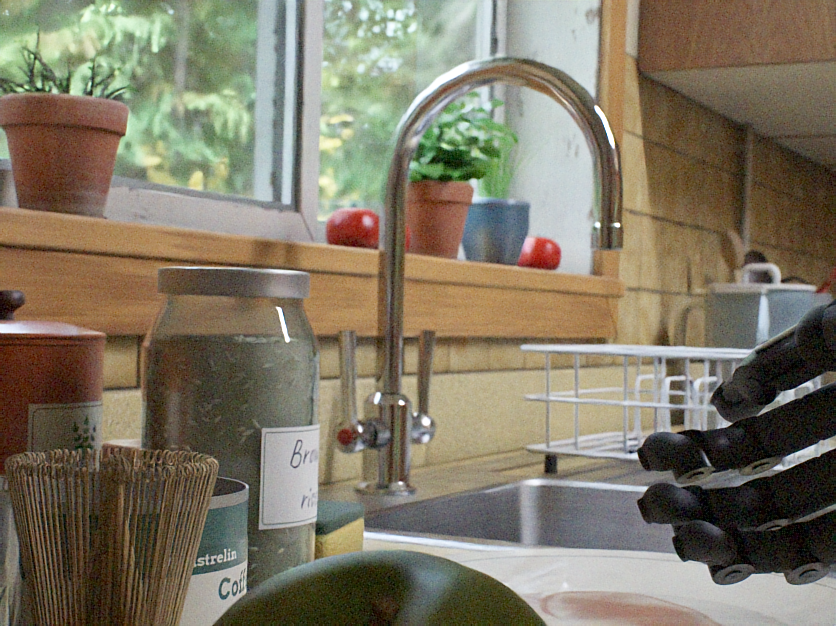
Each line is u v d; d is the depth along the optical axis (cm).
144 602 38.3
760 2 208.4
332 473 133.7
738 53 209.6
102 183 107.5
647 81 221.1
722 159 259.9
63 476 36.1
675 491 41.6
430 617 29.4
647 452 42.5
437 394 153.1
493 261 176.4
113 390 109.0
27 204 106.3
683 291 240.6
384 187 125.4
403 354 151.2
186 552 39.4
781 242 301.3
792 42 206.4
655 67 214.8
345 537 89.2
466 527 128.5
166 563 36.9
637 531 135.8
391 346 125.0
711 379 151.4
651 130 223.5
